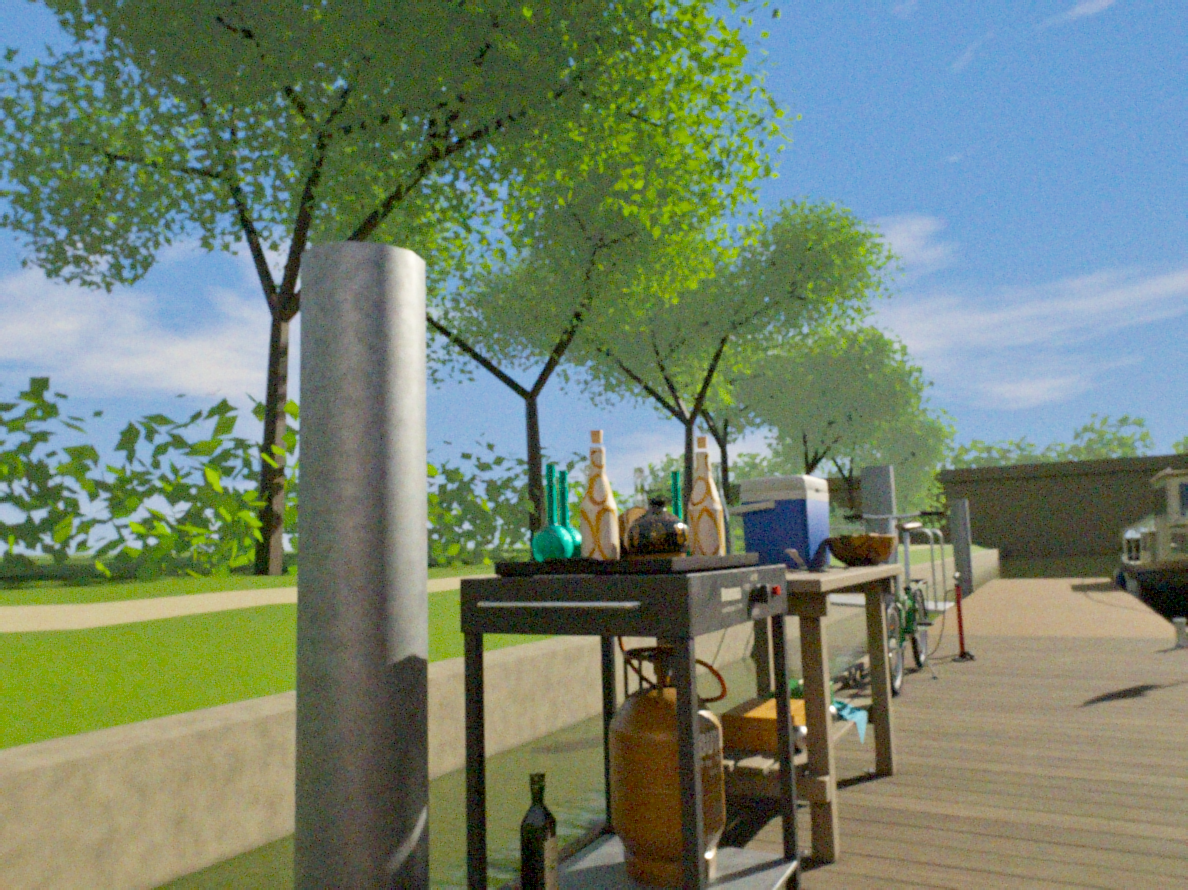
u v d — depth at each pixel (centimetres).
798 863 192.0
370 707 168.9
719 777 185.2
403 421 180.2
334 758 166.9
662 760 179.3
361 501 173.3
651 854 179.6
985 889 199.3
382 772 168.0
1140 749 324.6
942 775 297.2
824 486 330.0
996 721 382.4
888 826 245.6
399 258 183.9
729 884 179.0
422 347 189.3
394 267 182.7
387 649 171.6
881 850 226.7
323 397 176.3
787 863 189.8
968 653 579.6
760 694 324.1
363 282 178.9
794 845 191.3
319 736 168.2
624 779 183.1
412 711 174.4
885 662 303.6
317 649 170.3
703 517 182.8
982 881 204.0
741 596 171.4
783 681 195.8
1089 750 325.5
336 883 164.0
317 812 166.5
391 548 174.8
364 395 176.1
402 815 170.2
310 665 171.0
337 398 175.5
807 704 225.7
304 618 173.9
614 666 219.1
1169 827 237.4
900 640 457.8
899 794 276.4
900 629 460.5
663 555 161.8
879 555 308.1
